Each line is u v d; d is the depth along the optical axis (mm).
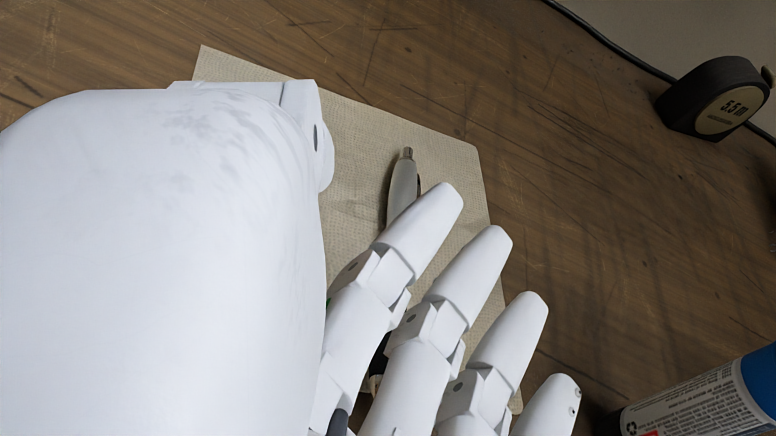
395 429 105
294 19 313
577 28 508
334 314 113
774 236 454
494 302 260
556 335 269
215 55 266
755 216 459
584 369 264
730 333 342
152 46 251
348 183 259
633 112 461
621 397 266
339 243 236
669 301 330
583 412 249
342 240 237
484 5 442
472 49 391
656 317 315
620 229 349
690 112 460
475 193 300
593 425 247
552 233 313
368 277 123
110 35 243
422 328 129
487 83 374
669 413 215
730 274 384
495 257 154
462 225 279
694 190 432
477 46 397
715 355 321
